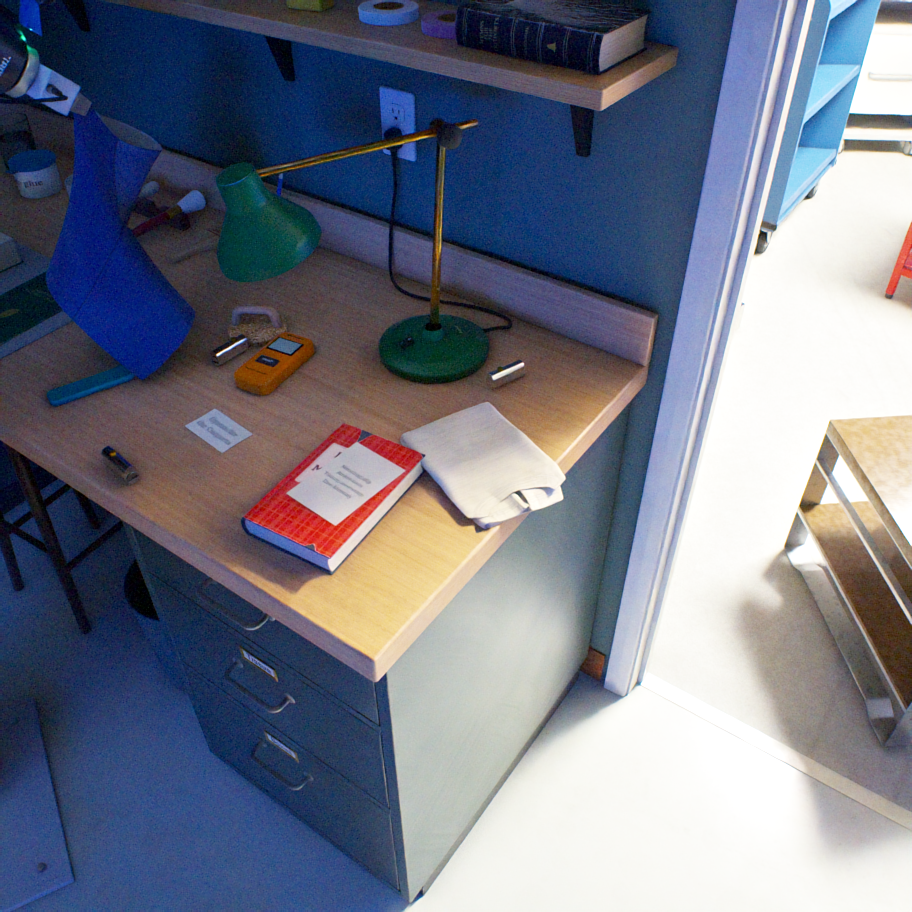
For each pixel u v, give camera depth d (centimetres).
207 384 132.6
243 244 108.3
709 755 182.9
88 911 158.5
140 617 174.8
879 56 393.9
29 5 100.6
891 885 161.8
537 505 113.6
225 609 114.7
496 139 132.5
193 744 184.9
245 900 160.4
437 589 102.2
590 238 132.5
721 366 136.8
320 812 152.3
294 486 110.8
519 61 103.5
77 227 121.2
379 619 98.8
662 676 198.0
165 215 169.1
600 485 147.6
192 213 177.1
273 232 108.1
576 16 101.8
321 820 154.8
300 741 136.7
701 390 136.9
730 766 181.0
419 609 100.0
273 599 101.2
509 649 141.0
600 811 173.7
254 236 107.8
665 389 138.5
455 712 130.7
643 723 188.8
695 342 130.4
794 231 364.4
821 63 361.8
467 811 159.0
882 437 193.7
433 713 122.7
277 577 103.5
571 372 134.9
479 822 172.1
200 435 123.3
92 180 117.4
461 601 114.7
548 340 141.6
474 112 132.1
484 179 138.1
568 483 132.8
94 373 134.9
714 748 184.1
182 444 122.0
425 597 101.2
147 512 111.8
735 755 182.9
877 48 391.6
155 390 131.5
